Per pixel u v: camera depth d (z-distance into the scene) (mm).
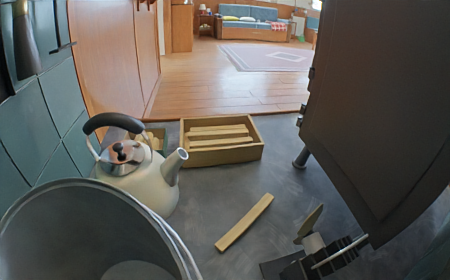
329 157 327
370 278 155
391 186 166
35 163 189
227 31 4005
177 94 1504
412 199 125
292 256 243
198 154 437
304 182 413
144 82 1154
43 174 204
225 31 3998
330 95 319
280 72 2127
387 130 186
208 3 4339
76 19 347
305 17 4900
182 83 1713
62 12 260
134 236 183
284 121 661
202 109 1305
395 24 151
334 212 323
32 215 101
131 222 164
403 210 135
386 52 178
